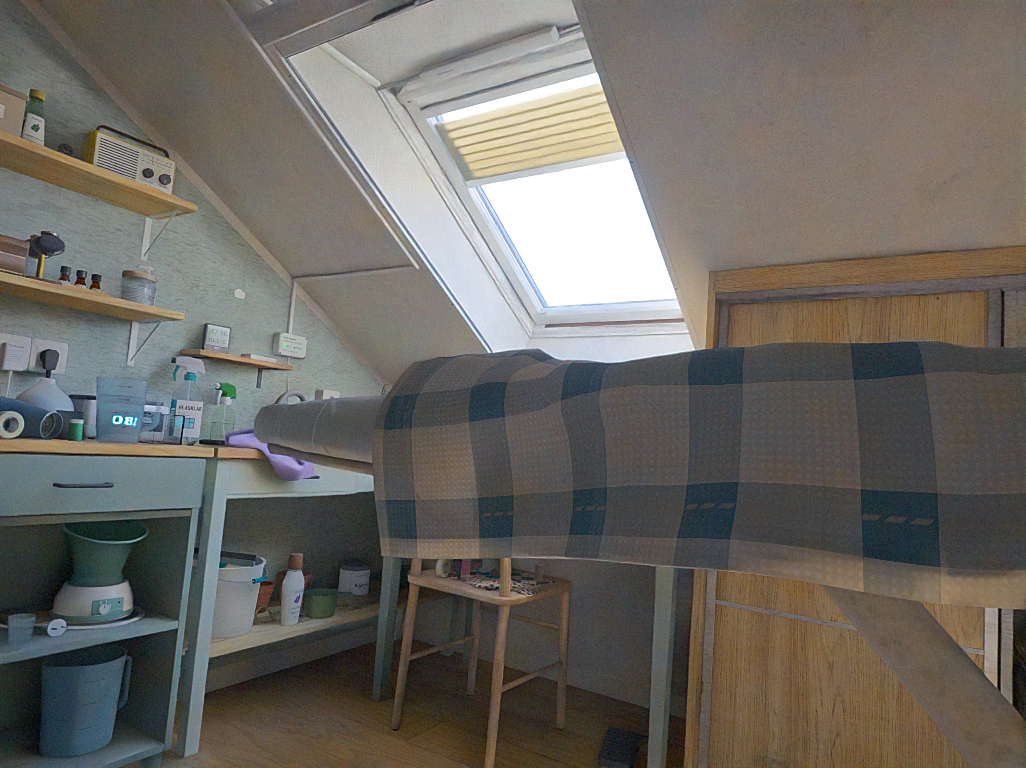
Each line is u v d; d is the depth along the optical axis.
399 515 0.202
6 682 1.576
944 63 1.076
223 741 1.751
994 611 1.277
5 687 1.575
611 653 2.302
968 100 1.110
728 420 0.143
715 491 0.136
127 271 1.679
